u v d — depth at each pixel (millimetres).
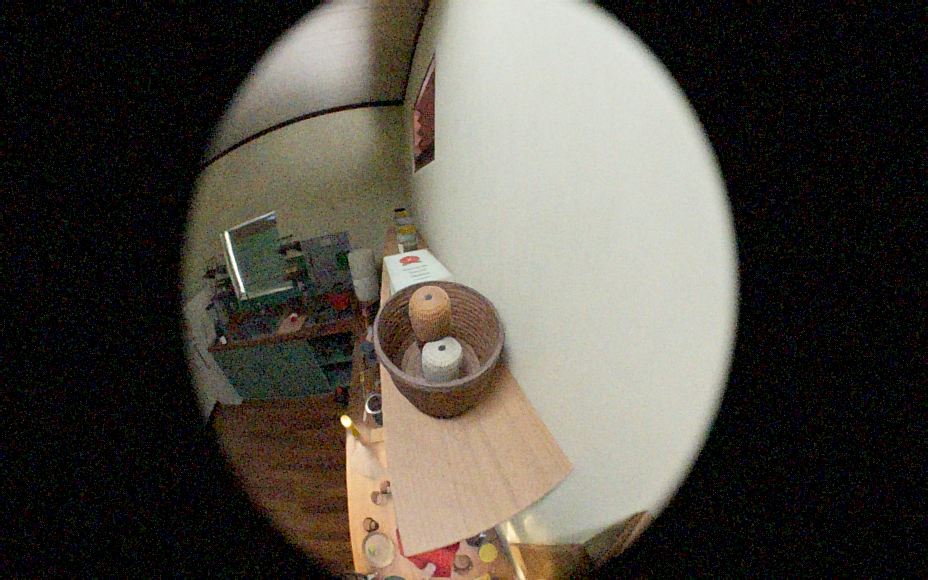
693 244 52
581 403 149
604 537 79
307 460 1102
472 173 317
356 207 1690
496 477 152
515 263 241
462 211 392
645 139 64
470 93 261
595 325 134
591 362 139
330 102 1065
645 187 76
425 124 797
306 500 789
